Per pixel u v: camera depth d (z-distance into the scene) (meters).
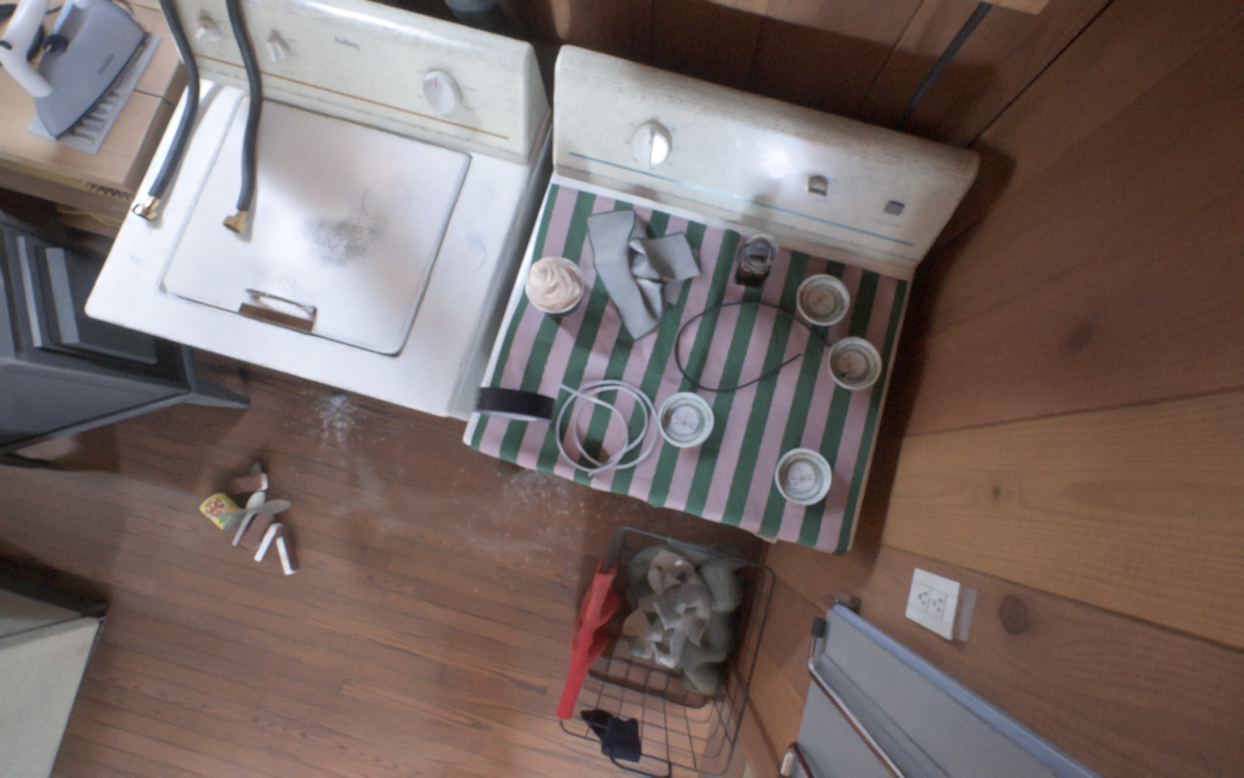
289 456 1.863
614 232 1.021
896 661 0.721
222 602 1.791
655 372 0.989
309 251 1.012
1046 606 0.578
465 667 1.772
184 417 1.877
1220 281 0.488
